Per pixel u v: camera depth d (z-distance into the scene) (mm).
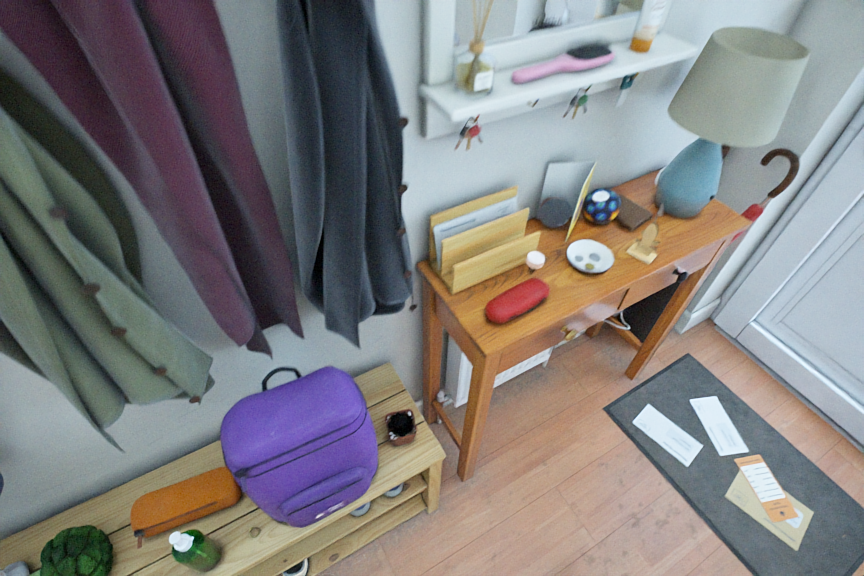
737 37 1002
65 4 416
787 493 1494
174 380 689
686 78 1013
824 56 1178
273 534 972
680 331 1926
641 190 1276
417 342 1315
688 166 1107
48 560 823
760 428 1649
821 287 1566
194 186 557
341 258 708
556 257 1087
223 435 764
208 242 611
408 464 1078
